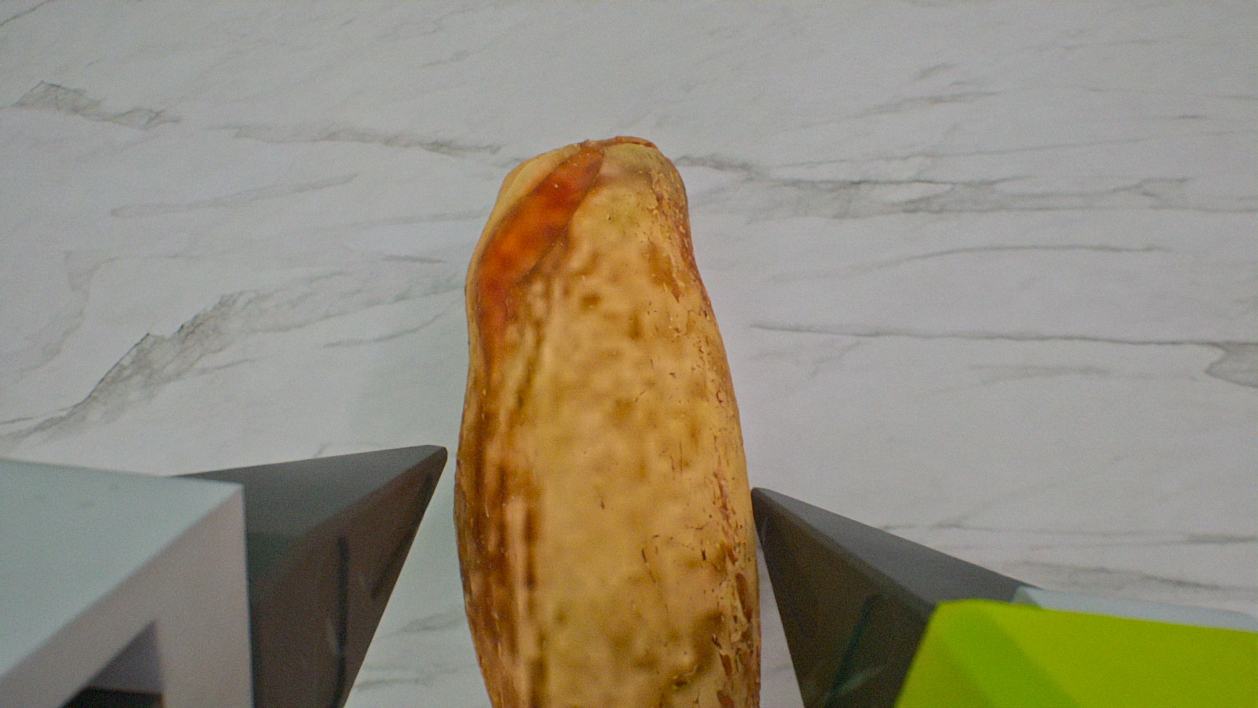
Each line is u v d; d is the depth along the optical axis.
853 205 0.121
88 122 0.162
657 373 0.086
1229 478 0.101
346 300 0.137
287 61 0.155
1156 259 0.110
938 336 0.113
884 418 0.112
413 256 0.136
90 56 0.167
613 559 0.079
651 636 0.077
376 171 0.143
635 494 0.081
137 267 0.149
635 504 0.080
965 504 0.107
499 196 0.107
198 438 0.136
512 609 0.081
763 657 0.107
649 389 0.085
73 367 0.146
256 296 0.141
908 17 0.128
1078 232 0.113
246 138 0.152
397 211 0.140
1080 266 0.112
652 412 0.084
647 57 0.137
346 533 0.056
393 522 0.072
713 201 0.127
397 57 0.149
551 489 0.082
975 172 0.119
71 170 0.160
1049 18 0.123
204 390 0.138
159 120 0.158
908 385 0.112
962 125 0.121
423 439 0.127
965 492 0.107
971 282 0.114
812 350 0.117
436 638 0.118
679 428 0.085
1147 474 0.103
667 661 0.077
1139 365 0.107
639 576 0.078
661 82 0.135
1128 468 0.104
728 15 0.136
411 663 0.117
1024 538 0.104
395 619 0.120
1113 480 0.104
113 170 0.157
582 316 0.087
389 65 0.149
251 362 0.138
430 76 0.146
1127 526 0.102
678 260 0.097
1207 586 0.098
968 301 0.114
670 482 0.082
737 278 0.122
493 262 0.094
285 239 0.143
